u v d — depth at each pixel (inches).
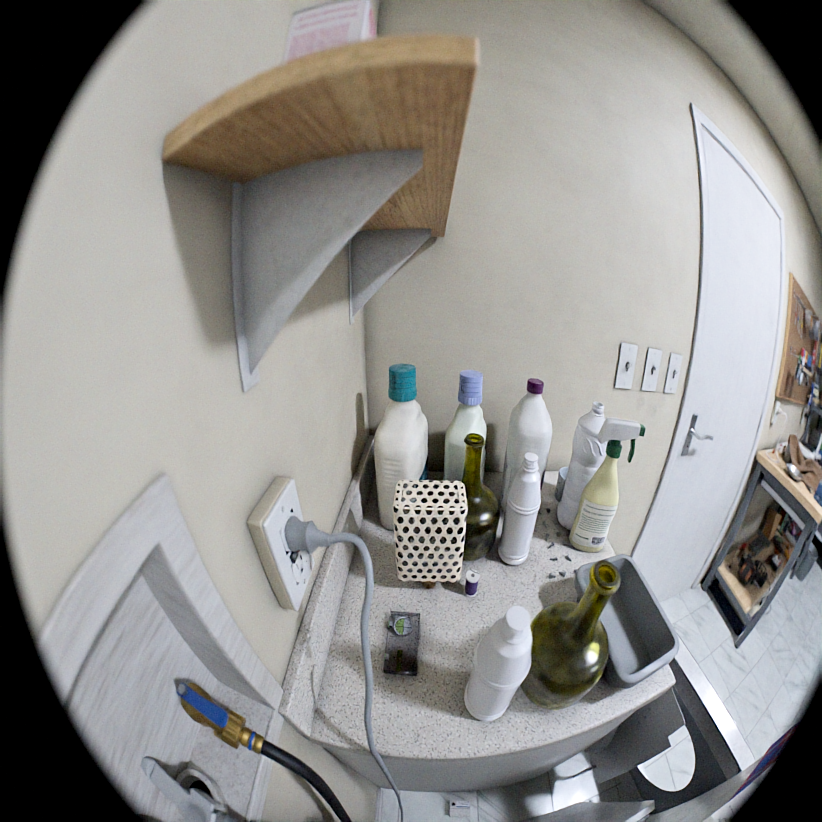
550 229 23.19
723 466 32.81
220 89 3.87
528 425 22.25
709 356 26.44
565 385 28.27
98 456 2.53
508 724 10.35
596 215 22.31
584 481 21.31
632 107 17.05
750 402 28.51
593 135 19.27
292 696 8.50
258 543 8.74
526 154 20.79
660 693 9.14
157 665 4.34
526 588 18.39
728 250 20.98
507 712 10.97
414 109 4.54
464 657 14.16
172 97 2.34
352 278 20.92
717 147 15.67
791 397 26.56
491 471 31.62
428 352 27.33
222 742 5.11
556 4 12.76
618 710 9.33
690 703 11.24
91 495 2.22
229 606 6.70
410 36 2.78
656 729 10.59
